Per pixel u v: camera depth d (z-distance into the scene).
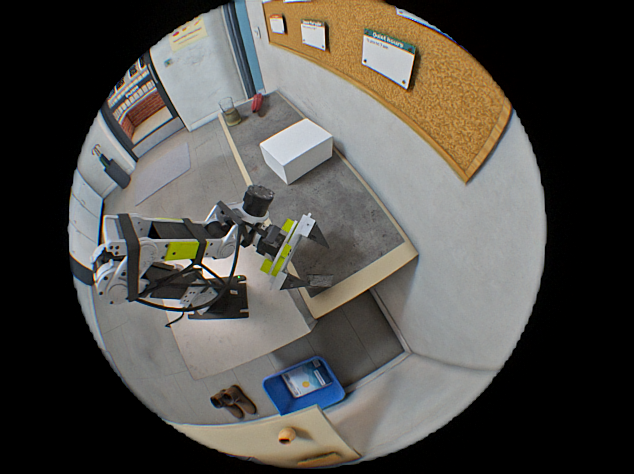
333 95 0.610
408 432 0.328
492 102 0.163
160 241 0.249
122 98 1.276
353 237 0.648
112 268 0.191
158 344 1.215
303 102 0.859
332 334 1.230
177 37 0.994
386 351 1.145
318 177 0.753
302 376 1.110
